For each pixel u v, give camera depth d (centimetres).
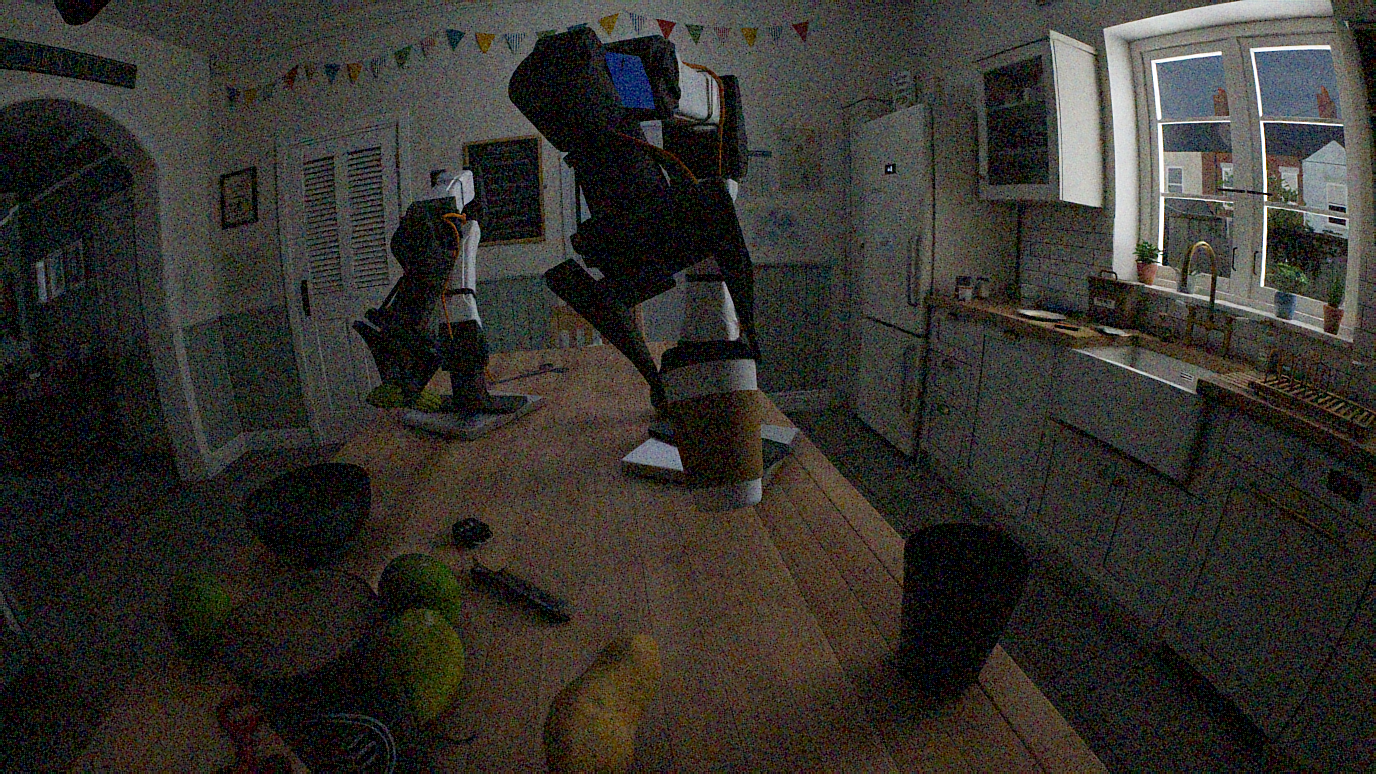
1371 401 65.4
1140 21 130.8
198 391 257.6
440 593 36.6
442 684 30.2
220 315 282.0
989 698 30.3
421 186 286.3
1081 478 154.9
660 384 36.7
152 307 222.6
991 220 238.3
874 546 50.7
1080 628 139.5
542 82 27.9
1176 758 79.4
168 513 214.6
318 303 294.9
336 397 314.8
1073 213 203.2
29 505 186.1
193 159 233.6
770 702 33.0
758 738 30.0
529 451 76.9
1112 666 119.6
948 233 237.1
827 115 309.1
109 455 285.0
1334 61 55.3
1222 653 86.2
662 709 32.8
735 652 38.1
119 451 286.6
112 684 95.1
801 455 72.9
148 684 25.6
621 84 31.7
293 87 249.0
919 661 31.8
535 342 324.9
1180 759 78.4
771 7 282.7
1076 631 138.7
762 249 329.5
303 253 283.7
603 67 30.9
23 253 207.1
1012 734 26.7
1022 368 185.1
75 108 119.8
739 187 315.9
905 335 264.1
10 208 192.0
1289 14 64.4
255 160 257.9
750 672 35.9
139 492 233.7
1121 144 168.4
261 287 283.4
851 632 39.2
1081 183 177.3
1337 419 59.2
